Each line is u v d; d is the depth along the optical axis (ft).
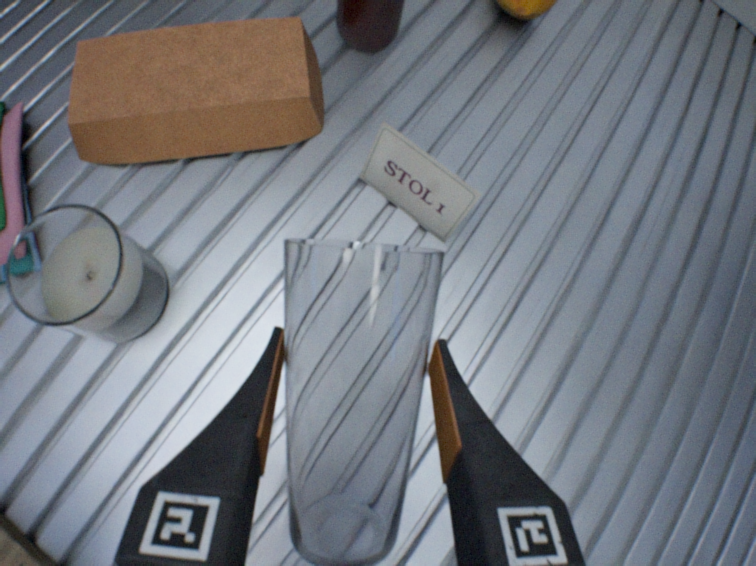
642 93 1.495
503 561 0.374
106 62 1.135
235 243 1.178
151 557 0.337
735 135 1.512
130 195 1.179
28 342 1.066
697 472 1.166
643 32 1.590
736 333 1.284
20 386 1.014
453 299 1.205
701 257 1.340
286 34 1.219
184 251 1.156
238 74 1.167
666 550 1.082
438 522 1.050
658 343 1.244
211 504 0.386
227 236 1.180
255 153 1.253
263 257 1.177
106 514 0.997
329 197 1.242
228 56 1.181
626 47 1.566
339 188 1.253
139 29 1.328
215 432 0.457
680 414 1.192
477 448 0.483
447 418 0.545
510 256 1.258
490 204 1.339
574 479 1.112
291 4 1.415
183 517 0.371
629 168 1.420
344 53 1.428
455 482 0.494
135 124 1.115
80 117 1.083
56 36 1.291
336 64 1.366
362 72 1.386
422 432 1.104
